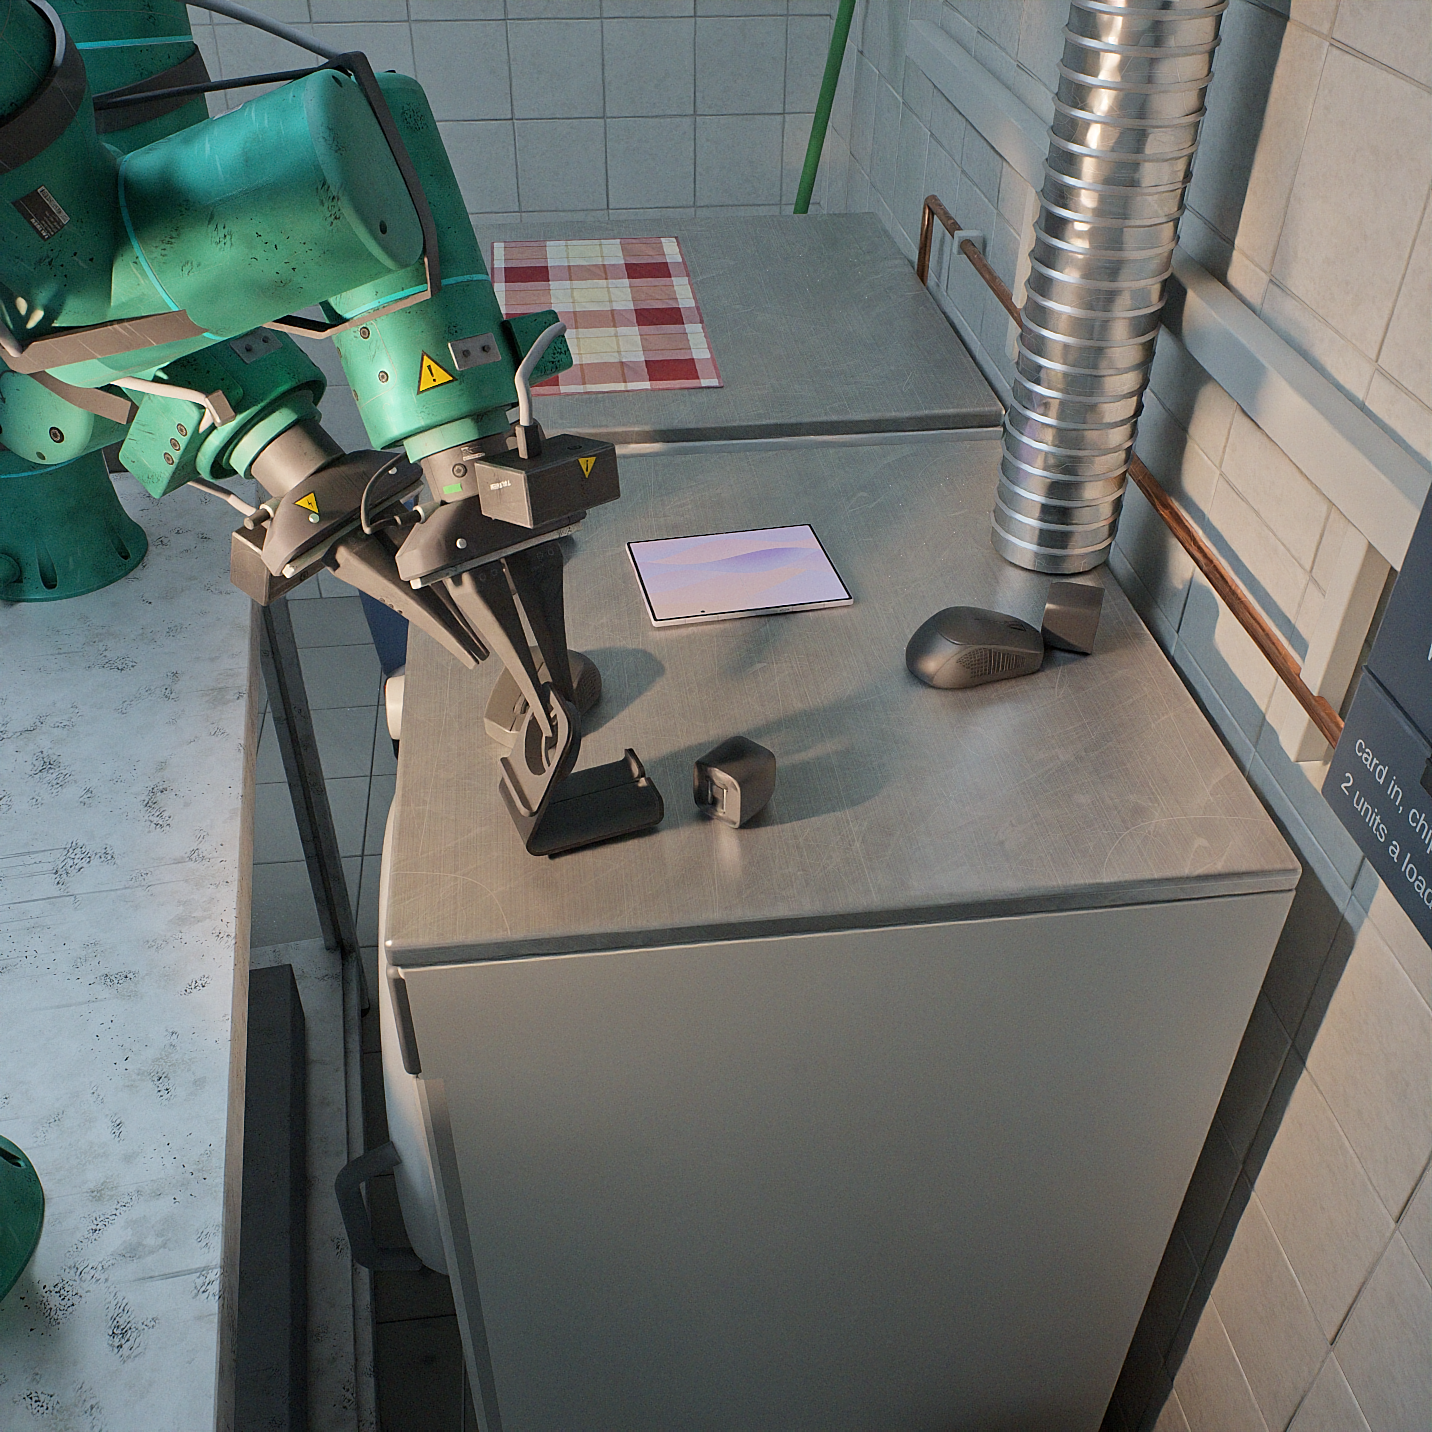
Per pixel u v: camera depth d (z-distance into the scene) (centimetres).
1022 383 108.9
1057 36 135.7
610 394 142.2
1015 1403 128.6
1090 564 116.0
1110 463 110.4
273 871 226.3
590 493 78.9
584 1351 113.6
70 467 126.9
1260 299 101.2
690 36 233.0
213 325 73.7
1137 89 92.8
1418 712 68.1
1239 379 97.6
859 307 160.9
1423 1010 87.4
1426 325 82.4
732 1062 93.6
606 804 90.4
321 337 78.6
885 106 201.7
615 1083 93.4
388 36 227.3
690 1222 104.4
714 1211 103.9
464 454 82.1
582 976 86.7
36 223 66.2
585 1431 121.6
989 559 118.0
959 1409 127.9
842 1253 109.5
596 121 239.2
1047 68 138.8
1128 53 91.7
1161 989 94.7
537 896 86.3
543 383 143.8
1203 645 113.8
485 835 90.6
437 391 79.2
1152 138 94.9
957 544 119.8
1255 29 99.2
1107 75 93.3
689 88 237.9
